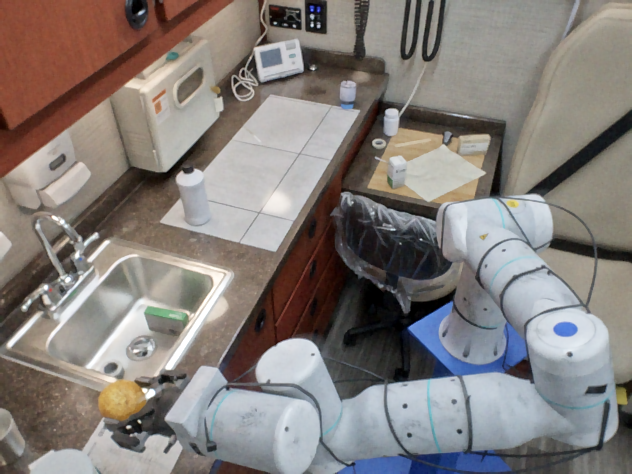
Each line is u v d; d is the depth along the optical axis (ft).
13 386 3.721
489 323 3.982
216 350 3.918
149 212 5.045
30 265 4.289
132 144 5.031
